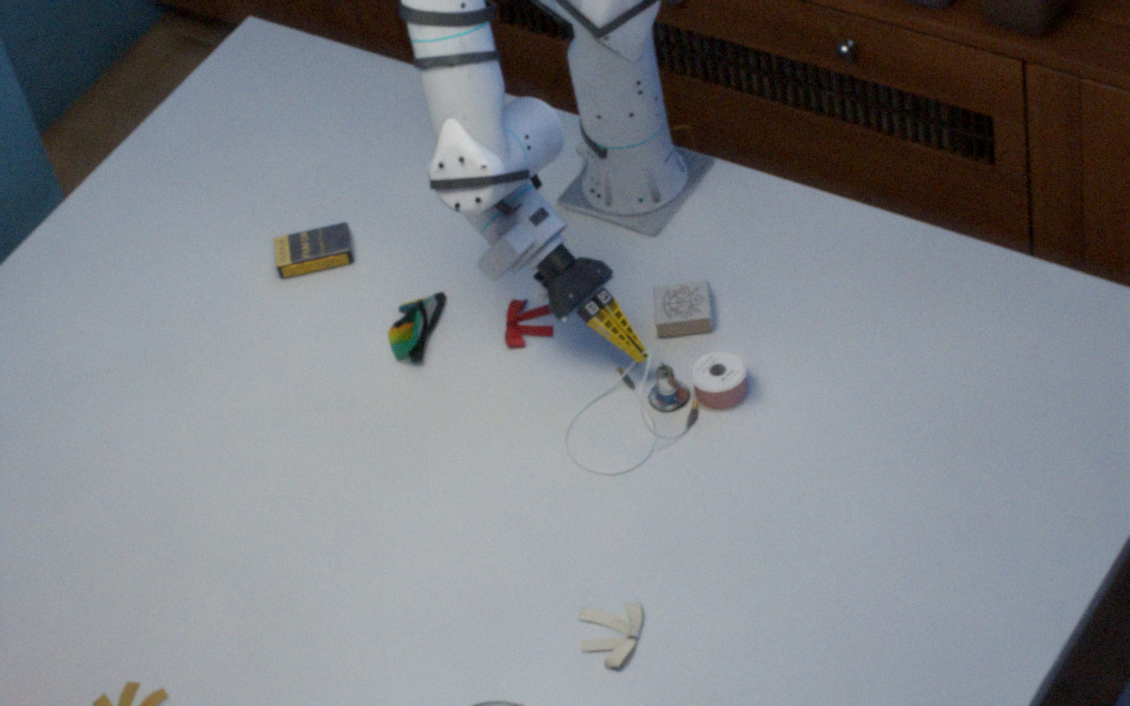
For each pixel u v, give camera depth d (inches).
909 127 181.31
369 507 135.93
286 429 140.85
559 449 136.69
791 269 143.33
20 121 184.71
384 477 137.25
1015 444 131.97
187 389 144.22
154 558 135.78
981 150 190.56
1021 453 131.49
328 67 162.34
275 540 135.34
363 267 148.90
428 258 148.57
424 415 139.95
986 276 140.61
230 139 158.92
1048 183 169.64
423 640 129.15
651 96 143.30
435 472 136.93
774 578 128.41
